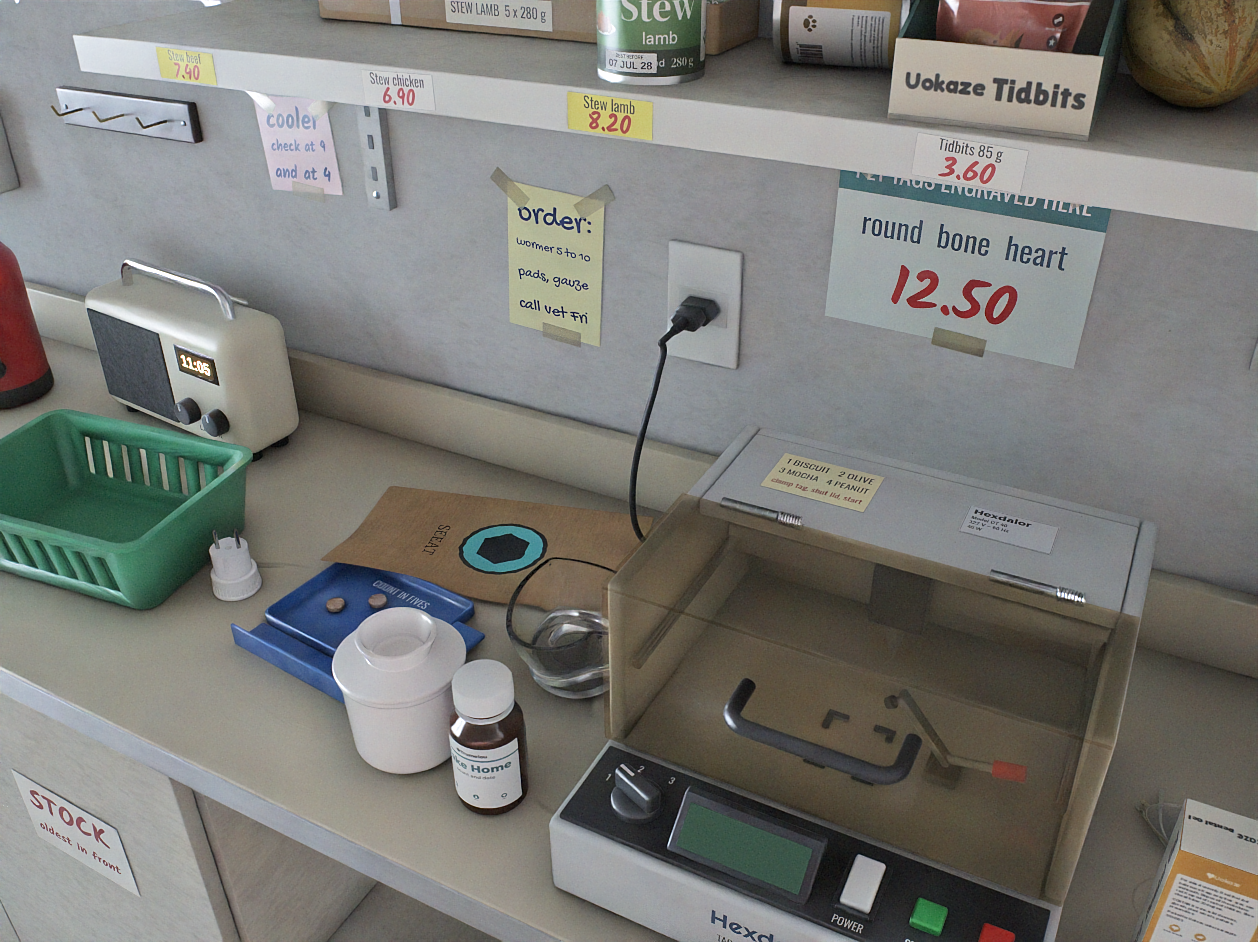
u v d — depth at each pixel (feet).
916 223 2.910
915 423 3.194
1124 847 2.489
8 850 3.931
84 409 4.305
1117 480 2.987
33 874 3.923
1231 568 2.950
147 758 2.821
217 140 3.961
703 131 2.251
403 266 3.828
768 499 2.505
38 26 4.121
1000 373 3.002
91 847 3.501
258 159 3.911
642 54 2.318
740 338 3.334
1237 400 2.740
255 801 2.646
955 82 2.024
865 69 2.487
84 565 3.183
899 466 2.624
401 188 3.670
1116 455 2.956
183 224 4.256
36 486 3.654
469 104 2.482
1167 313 2.723
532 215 3.469
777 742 2.011
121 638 3.129
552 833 2.275
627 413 3.671
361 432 4.137
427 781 2.675
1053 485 3.082
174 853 3.213
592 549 3.481
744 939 2.142
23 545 3.503
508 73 2.459
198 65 2.805
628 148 3.209
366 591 3.299
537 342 3.708
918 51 2.026
